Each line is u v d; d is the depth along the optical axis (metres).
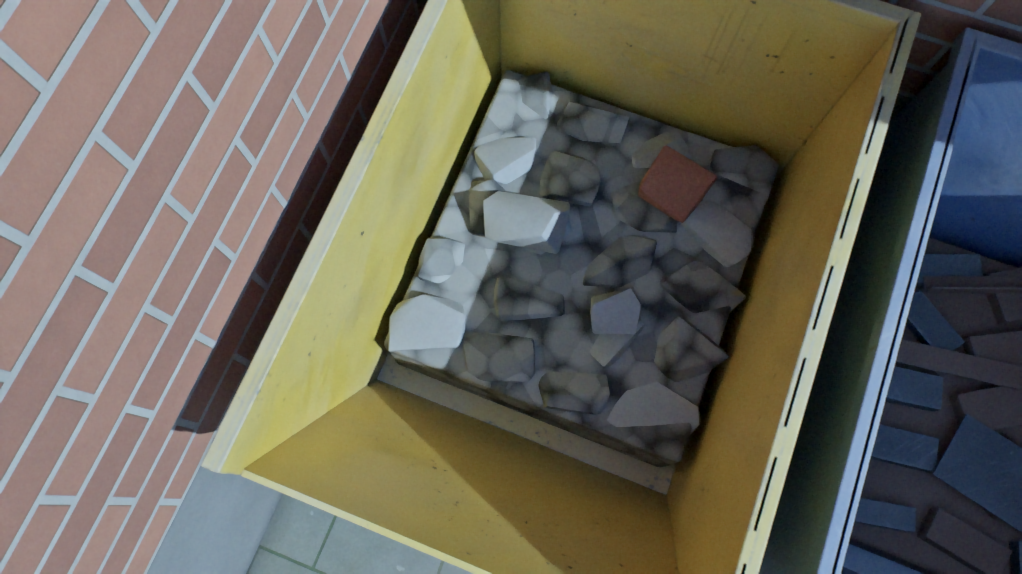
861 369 0.954
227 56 0.771
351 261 1.053
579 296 1.313
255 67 0.829
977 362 1.324
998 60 1.015
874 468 1.311
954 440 1.291
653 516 1.265
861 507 1.269
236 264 0.953
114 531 0.906
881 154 1.204
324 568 1.458
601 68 1.374
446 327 1.283
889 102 0.985
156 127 0.704
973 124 1.150
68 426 0.743
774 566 0.998
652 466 1.401
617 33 1.265
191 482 1.063
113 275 0.723
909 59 1.146
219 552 1.274
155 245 0.770
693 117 1.407
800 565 0.916
